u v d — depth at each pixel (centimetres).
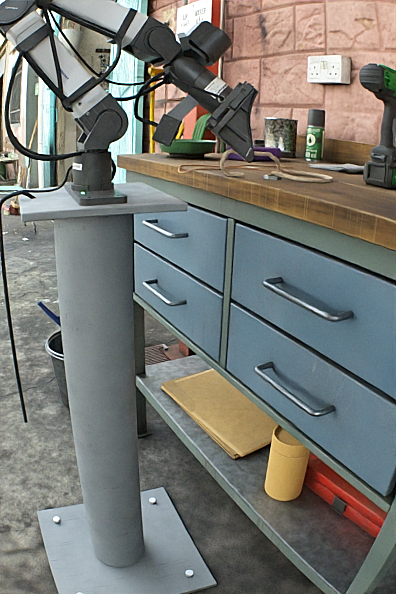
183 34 66.6
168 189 100.5
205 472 134.0
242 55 161.2
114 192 67.9
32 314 235.7
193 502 121.8
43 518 109.5
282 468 89.9
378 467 58.5
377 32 105.8
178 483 129.0
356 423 61.7
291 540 82.1
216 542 108.2
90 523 93.6
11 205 487.6
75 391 79.4
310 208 60.6
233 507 120.4
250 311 82.5
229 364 89.8
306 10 126.1
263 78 153.5
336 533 83.2
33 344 204.7
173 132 71.0
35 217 58.7
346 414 63.3
